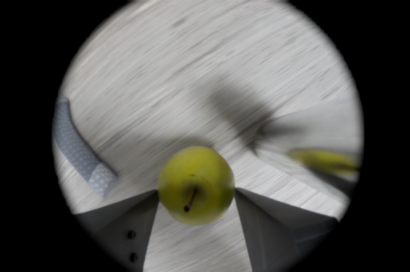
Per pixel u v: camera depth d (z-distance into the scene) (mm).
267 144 120
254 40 172
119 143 183
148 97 180
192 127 177
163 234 179
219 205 105
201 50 176
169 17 179
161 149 179
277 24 170
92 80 186
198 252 177
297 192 169
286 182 170
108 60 184
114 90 183
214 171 107
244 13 173
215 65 175
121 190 183
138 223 82
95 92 185
